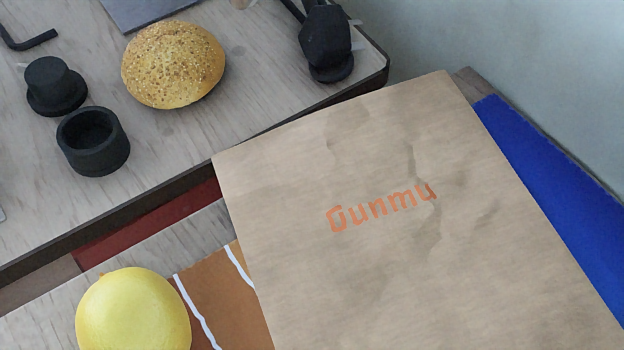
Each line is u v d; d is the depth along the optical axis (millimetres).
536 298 317
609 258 330
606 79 322
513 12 357
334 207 349
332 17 413
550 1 329
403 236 338
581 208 347
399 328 309
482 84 402
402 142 374
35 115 423
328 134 381
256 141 390
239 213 348
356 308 316
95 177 394
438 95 394
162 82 401
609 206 348
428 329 308
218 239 342
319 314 314
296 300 319
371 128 381
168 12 472
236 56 450
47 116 421
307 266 330
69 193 387
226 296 322
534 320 310
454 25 411
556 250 330
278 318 313
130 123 417
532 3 341
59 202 384
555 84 356
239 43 458
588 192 353
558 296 317
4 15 479
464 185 356
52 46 460
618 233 338
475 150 369
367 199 352
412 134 378
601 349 301
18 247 367
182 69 403
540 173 361
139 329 264
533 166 364
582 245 335
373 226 342
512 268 326
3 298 1136
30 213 380
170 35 414
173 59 402
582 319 310
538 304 315
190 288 325
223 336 311
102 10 481
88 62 450
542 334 306
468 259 330
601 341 304
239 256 335
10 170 398
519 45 366
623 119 325
